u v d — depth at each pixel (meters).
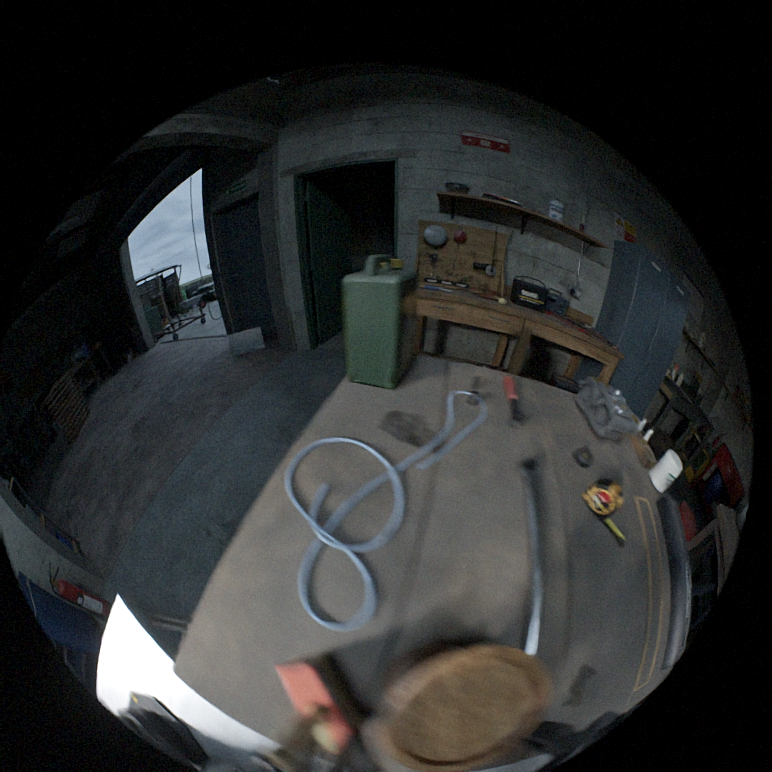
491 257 1.288
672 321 0.525
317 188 1.376
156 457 1.426
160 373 2.603
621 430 0.346
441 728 0.056
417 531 0.286
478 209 1.081
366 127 0.620
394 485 0.337
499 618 0.193
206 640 0.161
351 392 0.503
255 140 0.556
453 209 1.115
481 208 1.065
